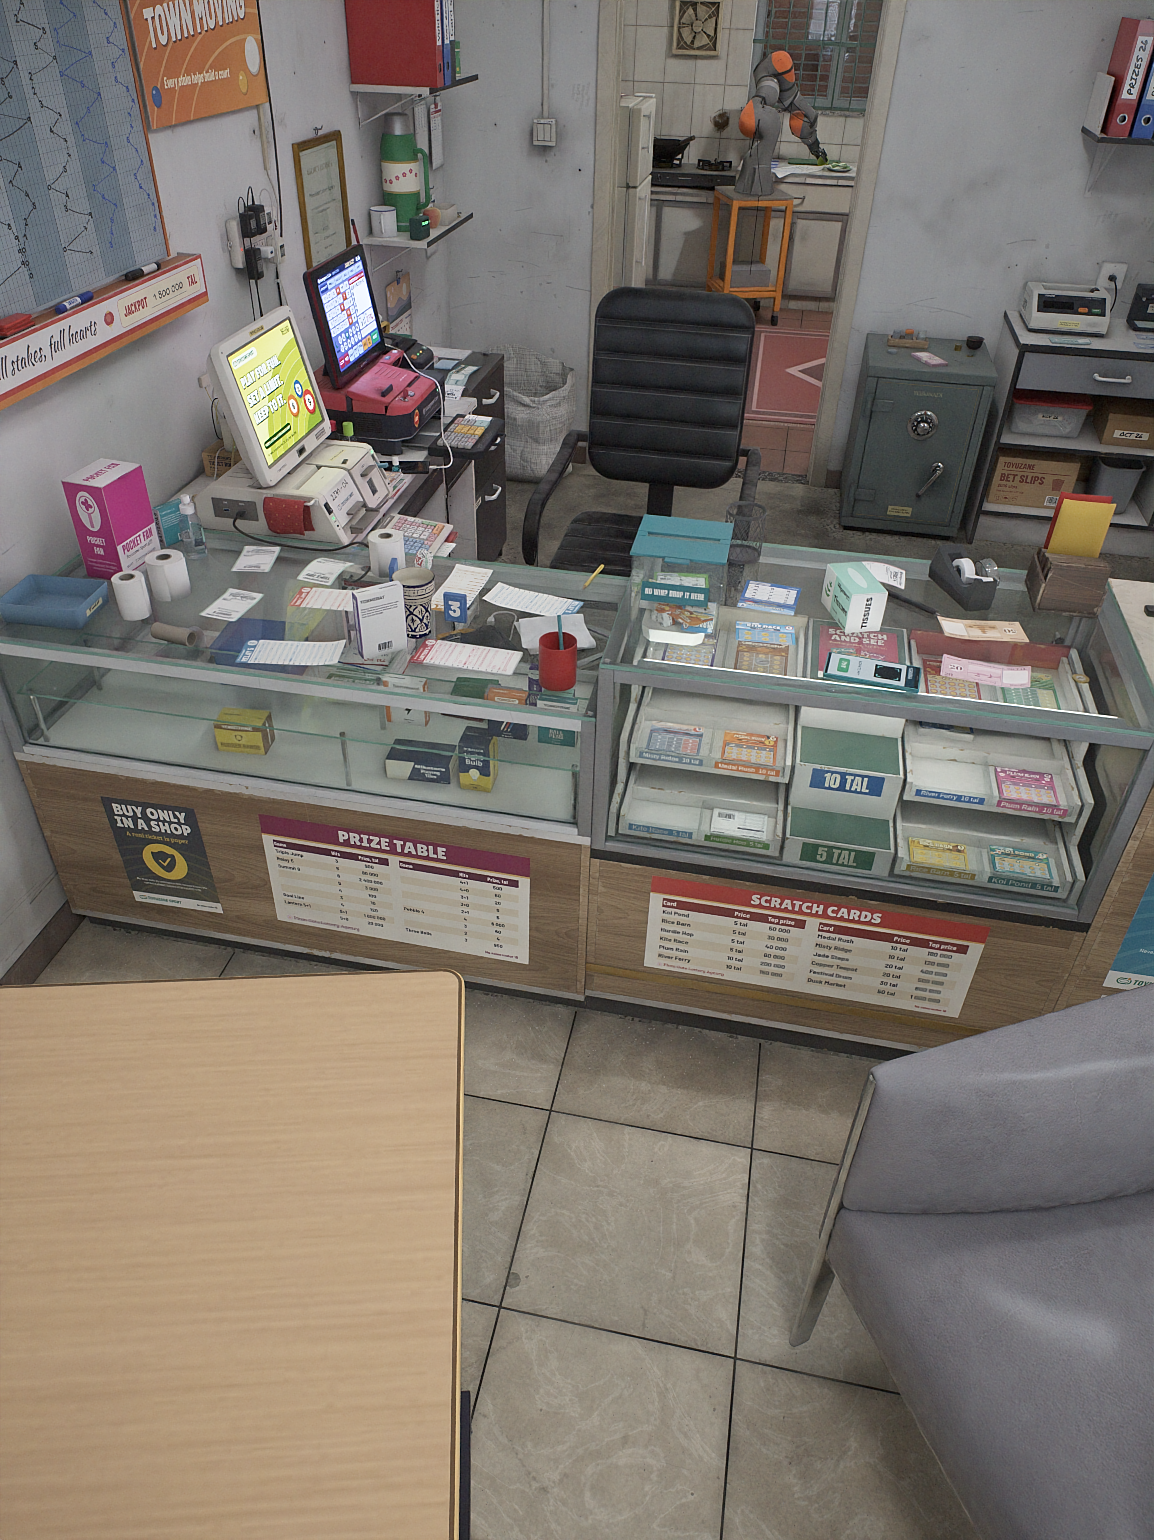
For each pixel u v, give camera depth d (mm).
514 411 4451
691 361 3099
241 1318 779
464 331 4632
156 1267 808
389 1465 705
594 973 2223
